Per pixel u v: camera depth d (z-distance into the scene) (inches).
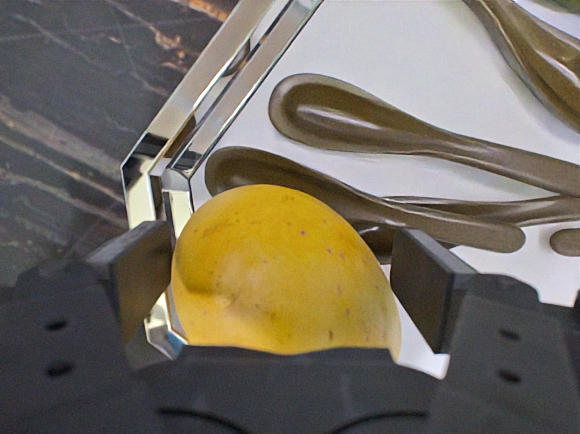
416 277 3.73
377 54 5.99
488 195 6.12
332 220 4.32
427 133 5.42
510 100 5.98
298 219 4.01
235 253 3.60
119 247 3.24
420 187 6.14
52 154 6.68
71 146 6.65
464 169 6.10
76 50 6.51
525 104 5.98
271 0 4.40
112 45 6.49
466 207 5.63
